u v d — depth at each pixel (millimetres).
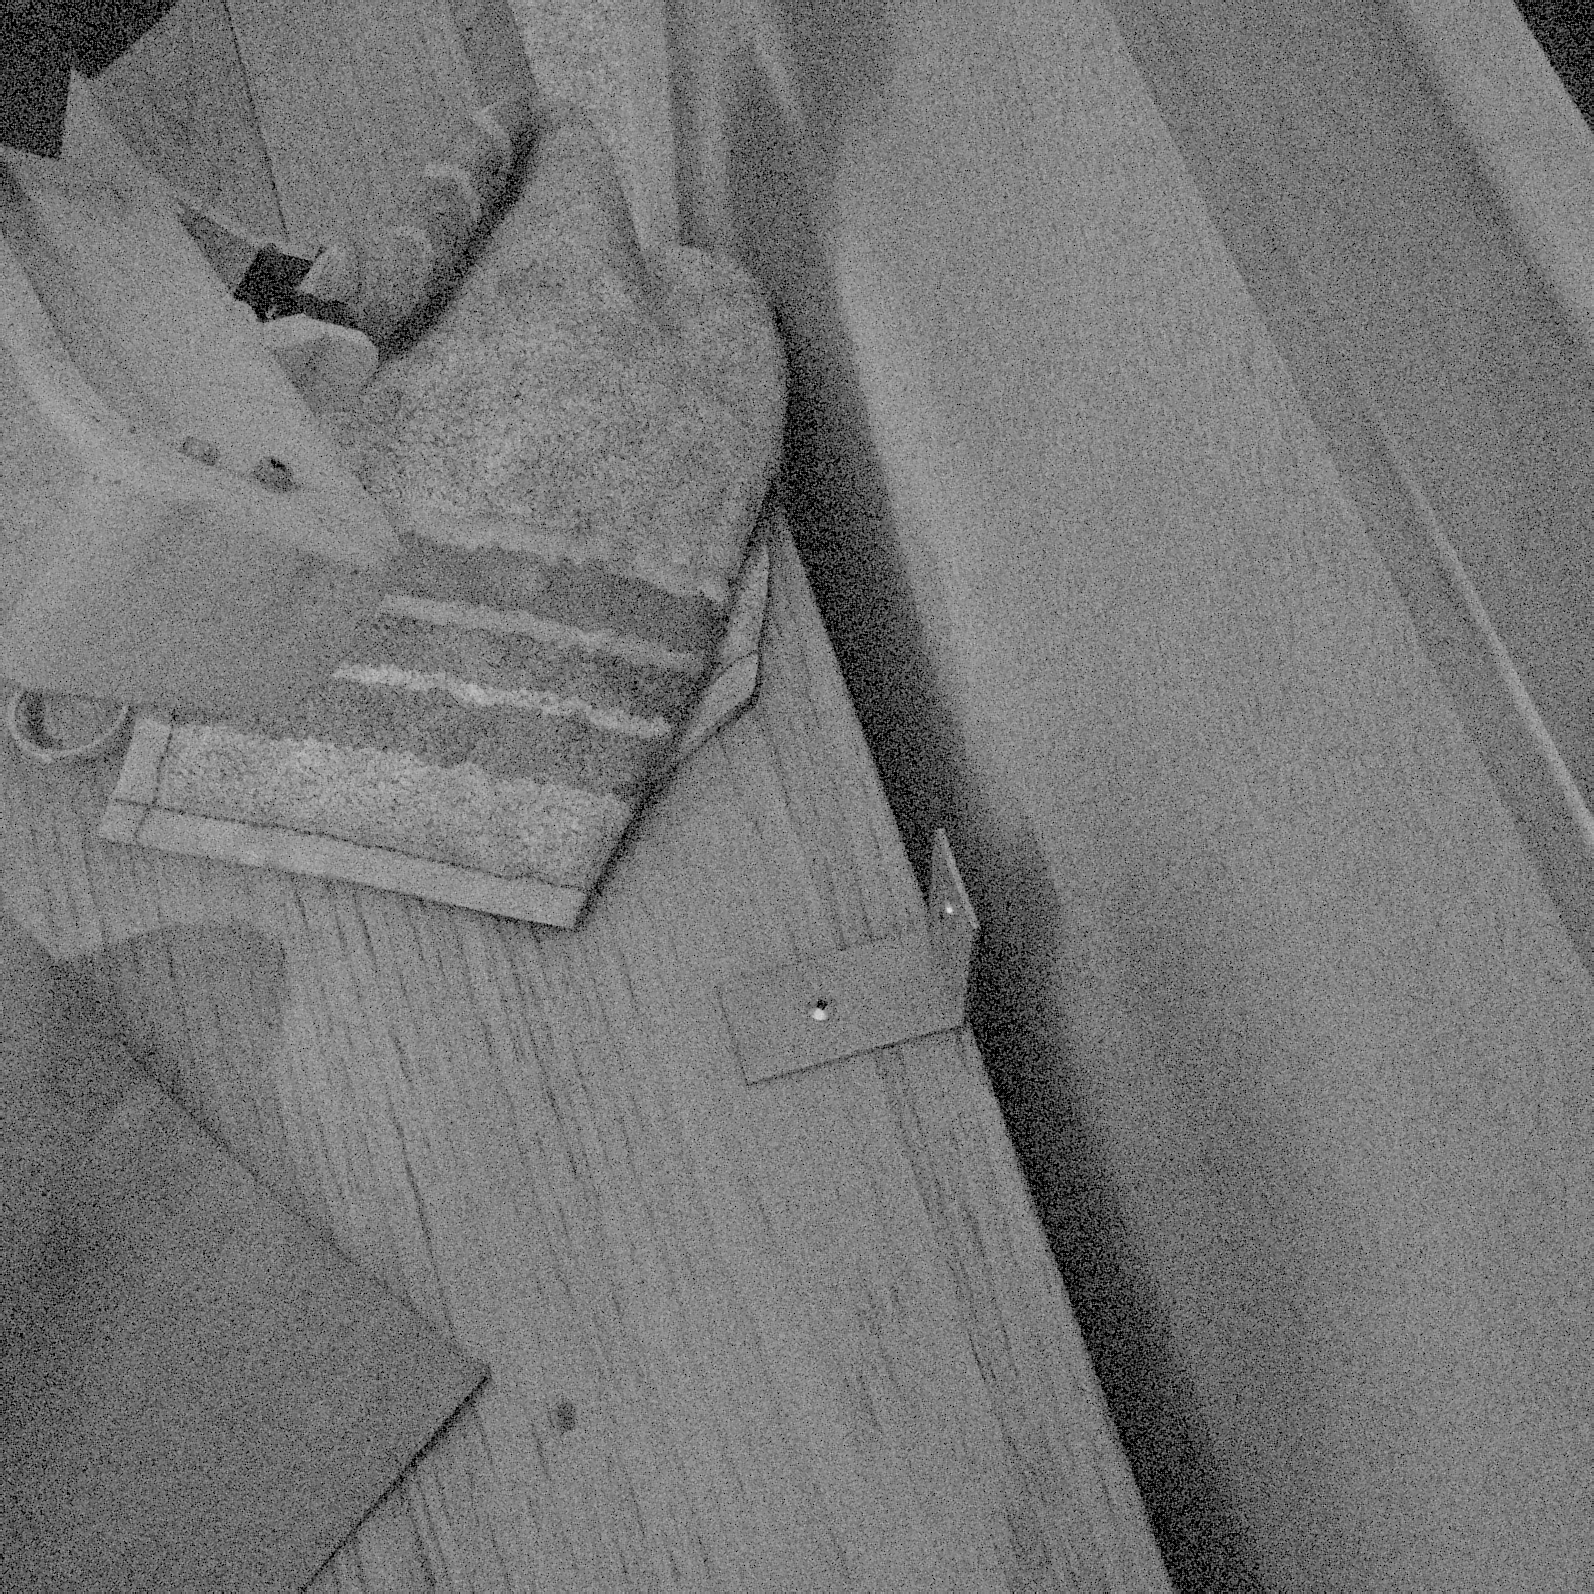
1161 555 399
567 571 562
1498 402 75
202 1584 495
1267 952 397
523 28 1817
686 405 580
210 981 563
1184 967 445
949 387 504
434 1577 500
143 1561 495
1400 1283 376
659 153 695
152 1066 546
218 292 476
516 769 568
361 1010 560
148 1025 558
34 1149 506
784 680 600
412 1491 508
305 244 1720
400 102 1783
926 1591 498
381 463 561
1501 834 299
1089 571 440
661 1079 551
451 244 560
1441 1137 344
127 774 584
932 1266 530
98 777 589
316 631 441
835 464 639
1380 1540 418
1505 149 73
